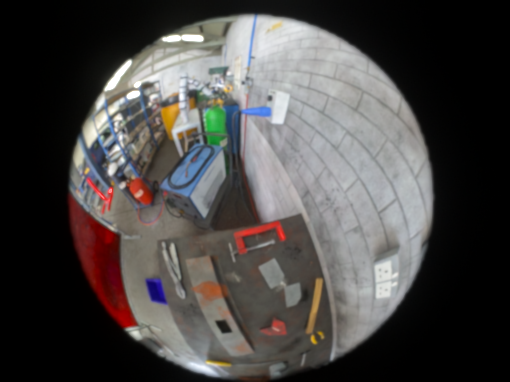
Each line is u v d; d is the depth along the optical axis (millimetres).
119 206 1202
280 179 699
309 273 343
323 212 382
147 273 816
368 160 166
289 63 235
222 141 1040
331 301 272
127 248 888
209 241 392
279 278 335
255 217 1423
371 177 168
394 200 102
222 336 156
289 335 180
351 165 227
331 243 341
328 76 142
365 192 195
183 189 687
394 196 101
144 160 1629
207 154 884
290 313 251
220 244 391
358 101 114
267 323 228
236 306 268
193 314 219
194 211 859
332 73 120
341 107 179
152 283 712
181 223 1281
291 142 495
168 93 3837
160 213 1294
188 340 117
